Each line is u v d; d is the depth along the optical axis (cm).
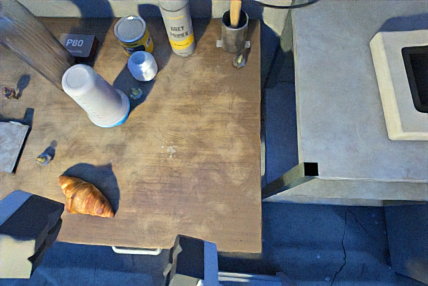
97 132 60.3
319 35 57.3
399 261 119.6
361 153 49.4
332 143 50.1
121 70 65.0
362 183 87.3
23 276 7.2
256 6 64.9
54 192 56.5
